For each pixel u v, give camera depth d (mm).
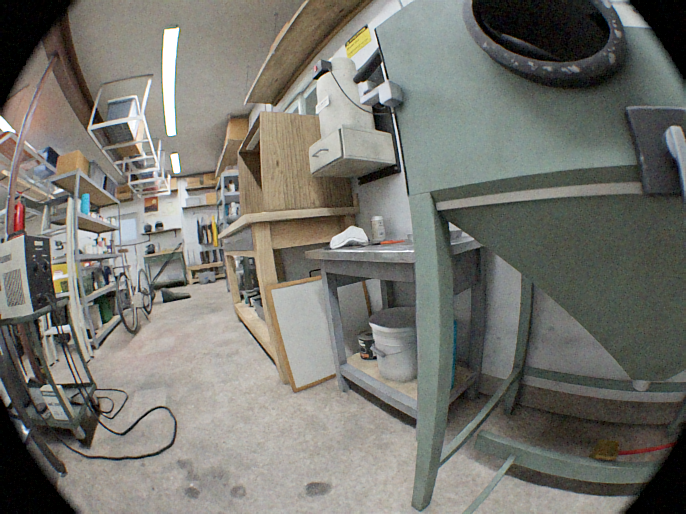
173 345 1672
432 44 238
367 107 1042
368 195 1344
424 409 357
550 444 437
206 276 5158
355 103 1002
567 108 137
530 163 191
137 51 1047
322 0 940
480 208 269
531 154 187
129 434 550
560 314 603
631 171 99
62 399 301
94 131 1563
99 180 1838
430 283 327
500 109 200
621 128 93
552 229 211
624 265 149
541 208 208
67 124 1203
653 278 114
